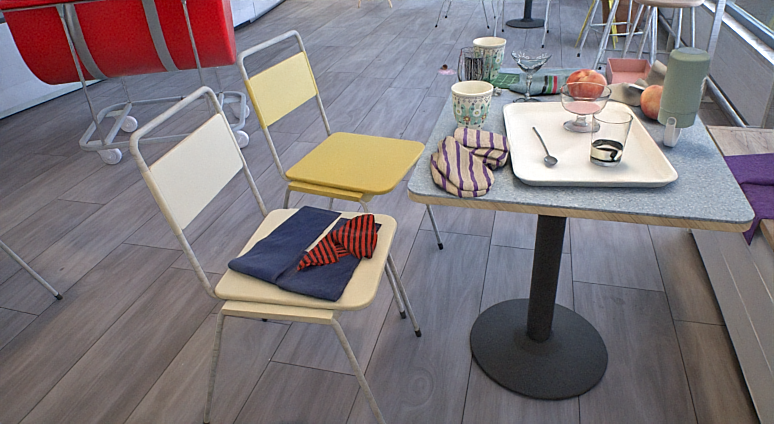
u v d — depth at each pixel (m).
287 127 3.254
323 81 4.008
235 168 1.386
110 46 2.571
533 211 0.951
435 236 2.162
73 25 2.464
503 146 1.053
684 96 1.024
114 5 2.476
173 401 1.519
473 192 0.968
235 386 1.555
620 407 1.430
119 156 2.885
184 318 1.817
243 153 2.953
